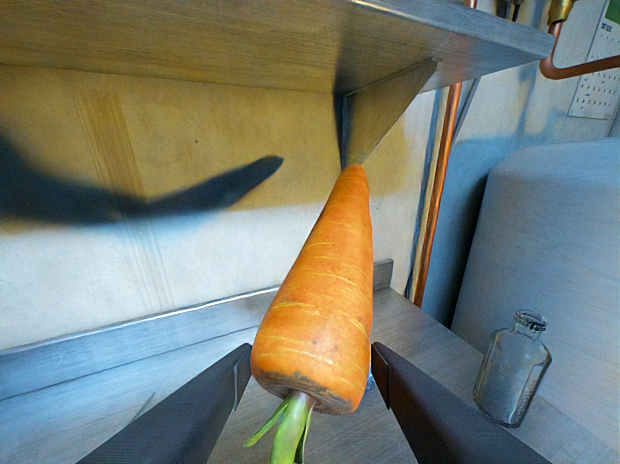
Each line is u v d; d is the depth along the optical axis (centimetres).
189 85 32.3
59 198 30.6
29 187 29.2
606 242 32.7
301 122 40.0
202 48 22.1
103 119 29.9
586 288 35.3
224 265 42.6
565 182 35.6
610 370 35.3
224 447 28.3
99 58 24.1
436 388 7.4
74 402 33.7
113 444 5.2
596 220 33.2
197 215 38.1
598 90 73.1
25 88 26.5
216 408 7.5
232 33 19.5
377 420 30.9
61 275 33.3
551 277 38.7
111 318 37.8
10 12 16.2
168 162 34.2
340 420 30.9
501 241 46.6
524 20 52.7
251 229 42.5
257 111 36.8
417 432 6.8
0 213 28.9
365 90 36.7
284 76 30.6
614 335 34.1
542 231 39.0
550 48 25.0
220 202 38.9
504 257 46.0
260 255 44.9
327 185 45.9
